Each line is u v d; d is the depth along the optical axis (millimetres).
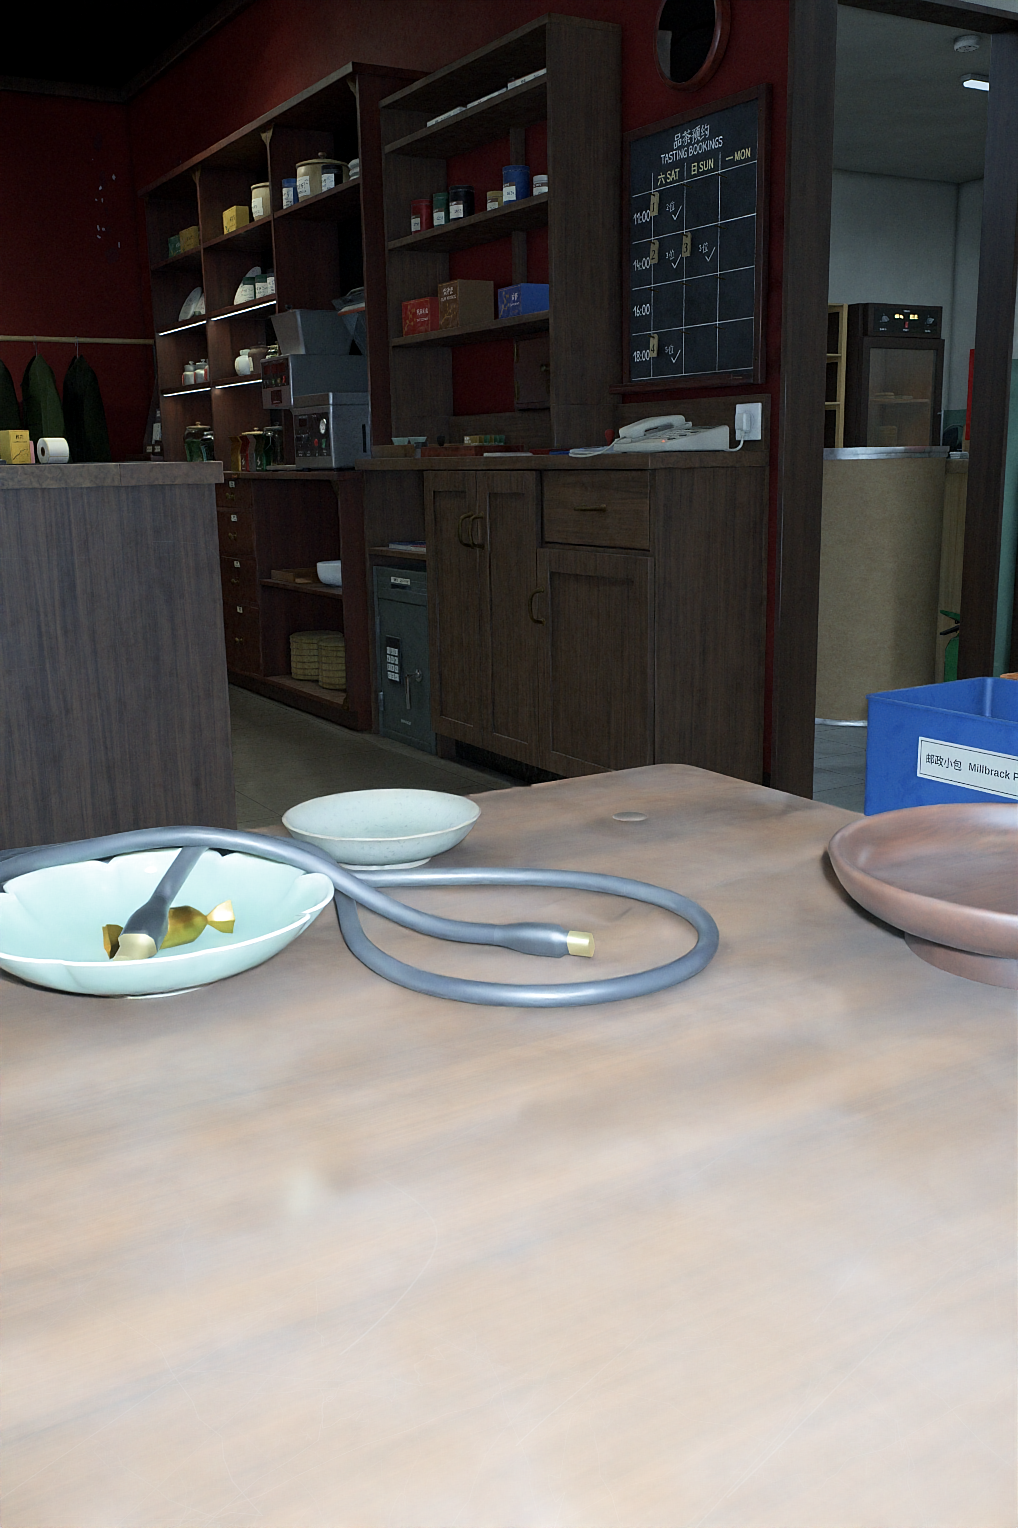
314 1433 257
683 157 3347
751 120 3130
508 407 4214
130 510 2505
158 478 2511
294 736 4565
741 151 3170
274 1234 323
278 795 3764
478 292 4061
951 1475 243
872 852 533
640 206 3514
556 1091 393
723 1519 234
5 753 2469
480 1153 358
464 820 631
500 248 4135
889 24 5621
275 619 5241
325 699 4763
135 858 544
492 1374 272
